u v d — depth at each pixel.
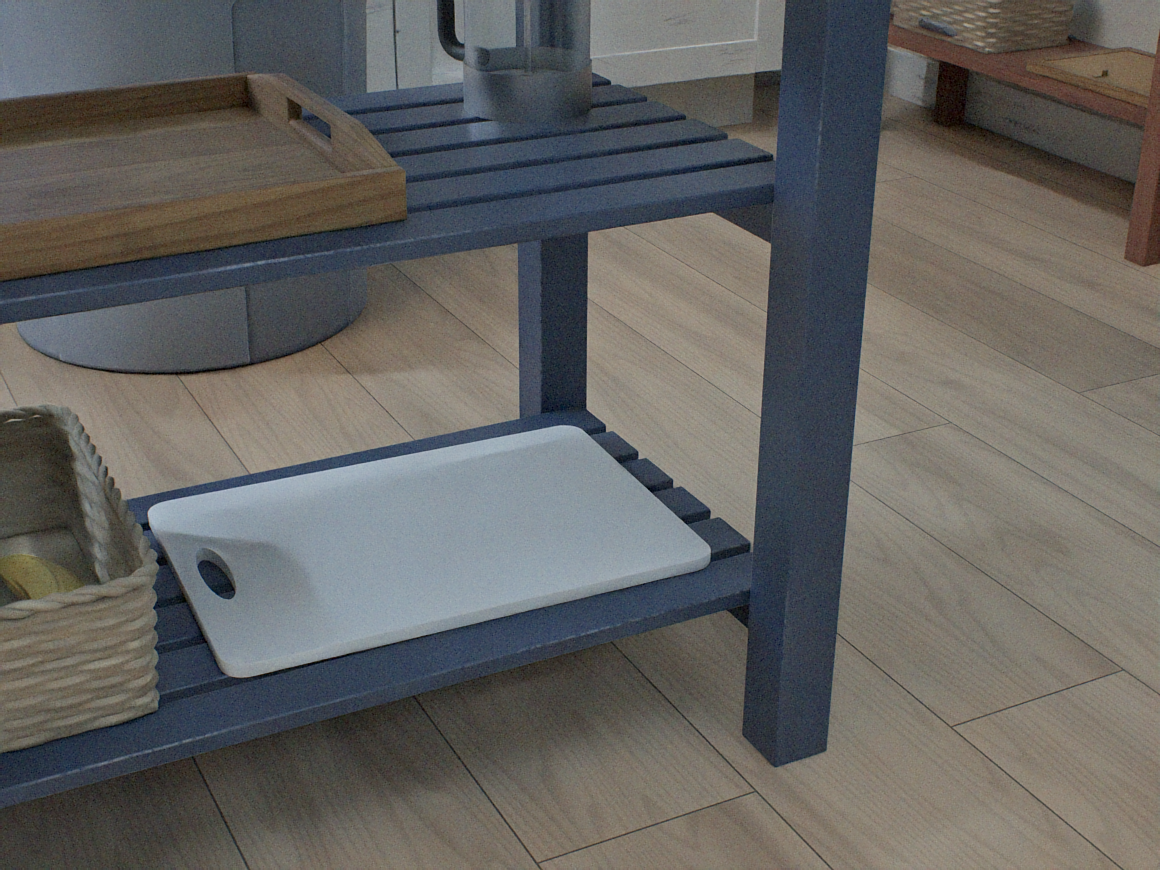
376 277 2.214
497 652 1.157
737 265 2.267
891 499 1.649
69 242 0.932
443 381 1.905
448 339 2.019
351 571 1.234
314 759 1.260
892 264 2.275
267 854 1.161
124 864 1.150
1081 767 1.257
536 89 1.228
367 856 1.160
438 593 1.207
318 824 1.191
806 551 1.179
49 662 1.032
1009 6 2.510
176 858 1.156
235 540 1.275
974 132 2.894
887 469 1.709
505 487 1.358
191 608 1.198
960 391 1.889
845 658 1.390
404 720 1.306
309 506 1.326
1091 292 2.181
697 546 1.272
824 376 1.122
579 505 1.331
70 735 1.064
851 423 1.151
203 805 1.209
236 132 1.174
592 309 2.114
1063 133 2.741
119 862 1.152
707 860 1.158
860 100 1.046
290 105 1.157
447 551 1.262
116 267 0.947
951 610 1.460
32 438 1.269
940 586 1.498
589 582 1.222
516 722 1.305
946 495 1.658
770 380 1.151
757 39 2.778
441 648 1.161
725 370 1.939
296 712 1.093
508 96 1.231
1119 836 1.185
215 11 1.740
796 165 1.071
